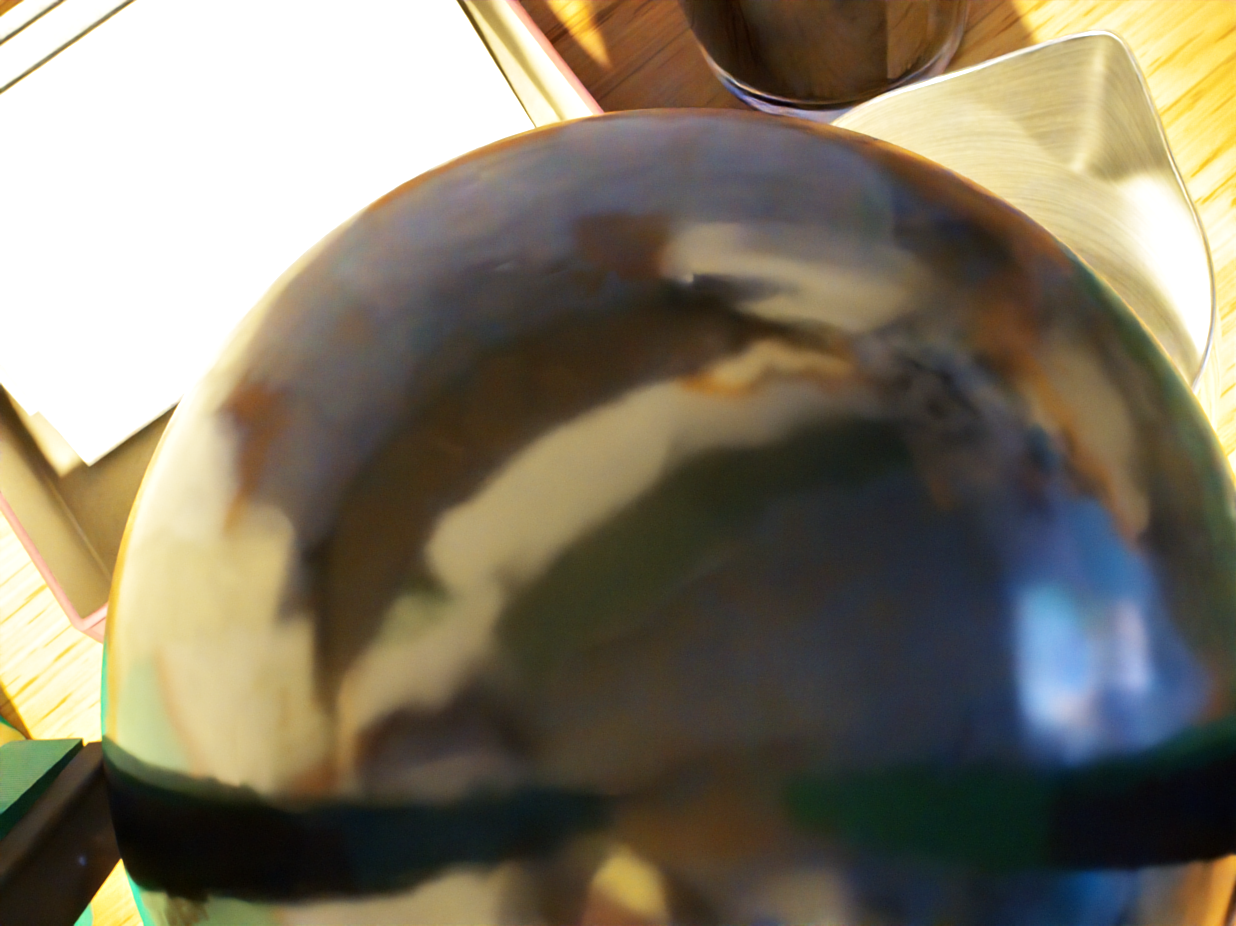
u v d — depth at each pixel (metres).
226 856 0.085
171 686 0.088
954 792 0.078
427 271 0.088
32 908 0.092
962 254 0.089
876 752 0.077
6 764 0.104
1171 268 0.440
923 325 0.084
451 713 0.078
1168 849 0.085
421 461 0.081
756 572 0.077
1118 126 0.407
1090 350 0.090
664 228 0.086
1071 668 0.080
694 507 0.078
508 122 0.503
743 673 0.076
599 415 0.080
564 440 0.079
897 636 0.078
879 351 0.082
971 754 0.078
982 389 0.083
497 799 0.077
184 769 0.087
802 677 0.077
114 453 0.506
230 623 0.085
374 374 0.085
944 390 0.082
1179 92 0.498
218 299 0.496
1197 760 0.086
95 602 0.469
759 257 0.085
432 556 0.079
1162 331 0.473
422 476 0.081
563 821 0.077
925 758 0.077
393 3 0.480
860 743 0.077
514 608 0.078
